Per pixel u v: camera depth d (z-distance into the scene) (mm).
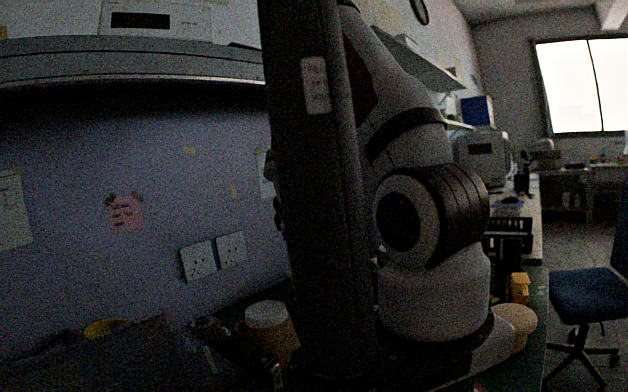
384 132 230
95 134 490
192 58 449
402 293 219
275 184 512
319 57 148
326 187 158
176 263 638
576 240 2488
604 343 1023
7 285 341
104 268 508
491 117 2747
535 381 314
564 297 924
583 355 916
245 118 786
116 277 527
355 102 258
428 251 206
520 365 358
